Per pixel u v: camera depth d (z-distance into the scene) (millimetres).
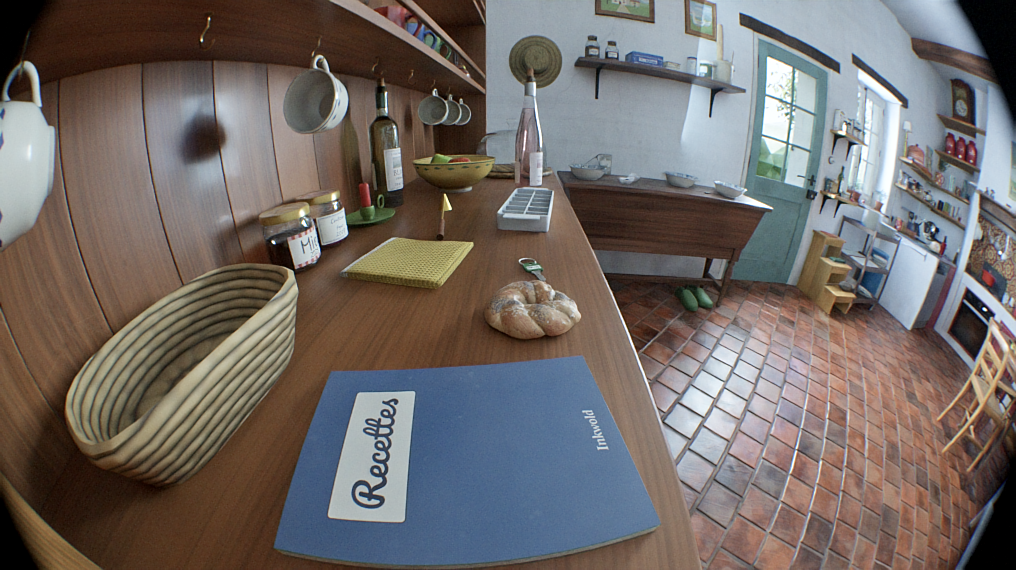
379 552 118
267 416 199
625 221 1758
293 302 245
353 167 693
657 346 1660
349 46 379
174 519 101
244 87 320
